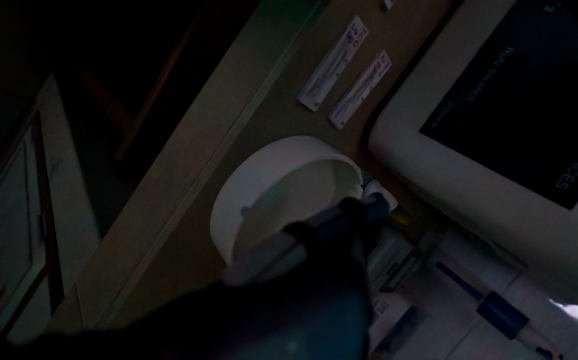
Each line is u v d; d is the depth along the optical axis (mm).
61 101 688
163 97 448
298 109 230
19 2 737
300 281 109
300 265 118
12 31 755
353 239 148
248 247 268
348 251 134
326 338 107
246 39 241
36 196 575
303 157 214
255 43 233
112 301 235
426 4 253
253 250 119
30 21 764
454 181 223
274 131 227
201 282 265
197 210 222
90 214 420
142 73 972
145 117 448
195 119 247
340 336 111
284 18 222
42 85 841
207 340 87
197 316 92
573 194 177
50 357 69
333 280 113
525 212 191
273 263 113
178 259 236
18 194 646
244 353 89
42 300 420
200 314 92
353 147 295
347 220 141
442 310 608
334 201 303
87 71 696
